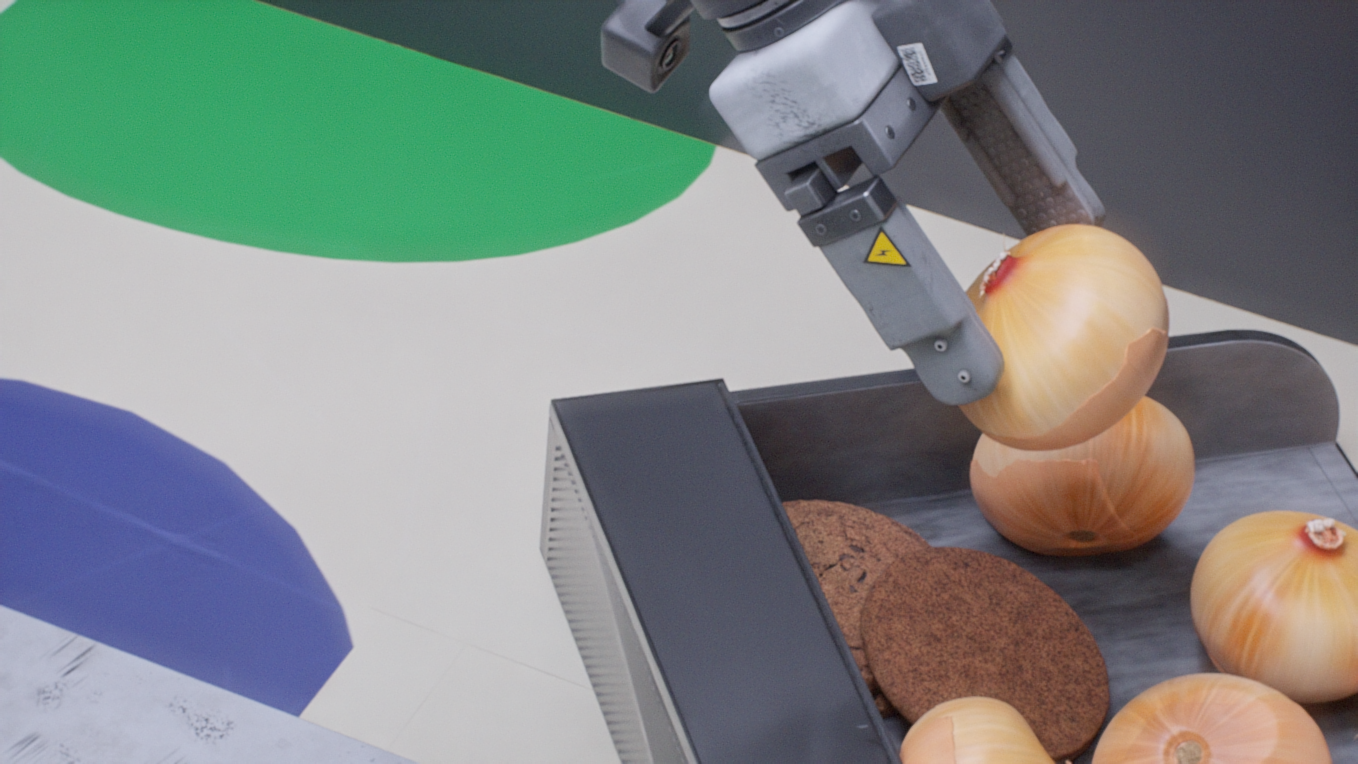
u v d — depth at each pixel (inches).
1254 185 57.06
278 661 50.21
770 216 59.67
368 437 54.26
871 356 56.86
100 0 63.25
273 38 62.72
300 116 60.89
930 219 59.97
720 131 60.96
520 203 59.39
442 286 57.41
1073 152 46.65
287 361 55.57
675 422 50.34
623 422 50.24
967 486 53.80
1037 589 51.00
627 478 49.28
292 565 51.83
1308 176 56.54
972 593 50.40
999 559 51.11
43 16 62.70
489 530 52.79
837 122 43.05
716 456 49.81
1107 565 52.80
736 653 46.65
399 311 56.80
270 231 58.22
